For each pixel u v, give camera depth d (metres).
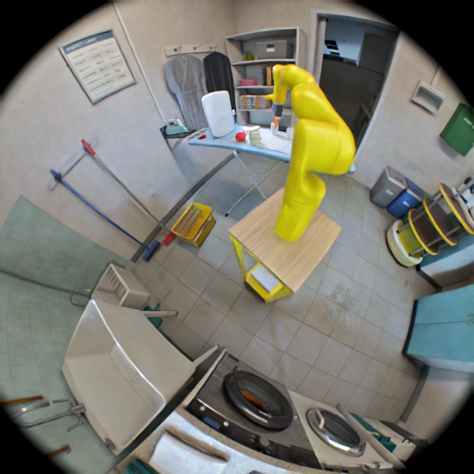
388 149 0.891
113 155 0.758
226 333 1.077
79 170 0.590
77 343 0.388
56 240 0.618
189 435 0.179
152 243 1.446
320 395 0.703
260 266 1.026
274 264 0.400
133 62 0.348
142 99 0.633
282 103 0.492
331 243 0.398
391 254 1.072
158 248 1.534
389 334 0.761
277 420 0.328
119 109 0.560
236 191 1.724
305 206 0.273
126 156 0.855
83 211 0.759
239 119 1.596
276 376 0.861
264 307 1.126
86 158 0.590
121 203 1.046
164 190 1.402
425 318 0.534
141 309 1.240
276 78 0.364
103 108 0.465
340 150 0.144
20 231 0.331
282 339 0.991
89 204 0.735
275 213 0.473
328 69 1.517
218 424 0.262
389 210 1.245
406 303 0.817
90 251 0.938
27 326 0.257
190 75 0.683
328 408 0.578
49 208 0.498
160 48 0.365
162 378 0.346
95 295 1.044
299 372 0.842
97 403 0.261
